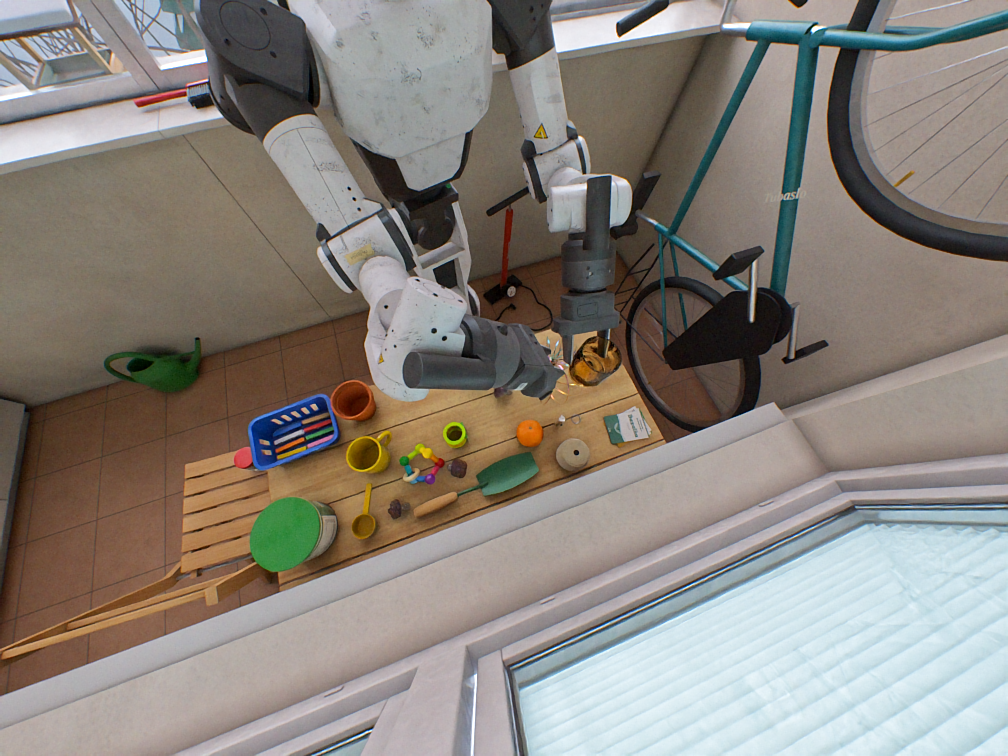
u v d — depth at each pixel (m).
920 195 0.808
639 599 0.524
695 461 0.721
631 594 0.546
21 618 1.298
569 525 0.670
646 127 1.416
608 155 1.481
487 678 0.453
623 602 0.528
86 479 1.506
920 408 0.540
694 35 1.040
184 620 1.306
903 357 0.934
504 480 0.797
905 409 0.559
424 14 0.427
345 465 0.818
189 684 0.566
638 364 1.601
